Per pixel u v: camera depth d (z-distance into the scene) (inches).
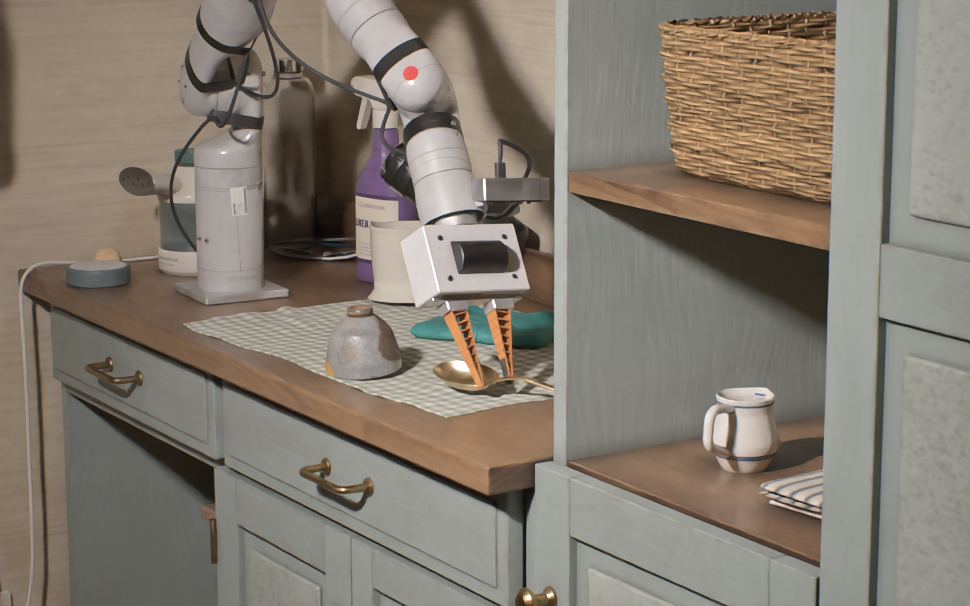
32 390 134.95
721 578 82.11
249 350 111.25
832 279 75.06
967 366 70.77
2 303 132.98
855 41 72.78
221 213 122.19
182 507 139.95
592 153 89.61
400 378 105.23
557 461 92.03
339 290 125.81
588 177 88.01
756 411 88.95
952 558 72.00
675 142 87.18
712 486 87.88
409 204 126.00
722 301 94.46
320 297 123.92
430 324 113.47
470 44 127.28
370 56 104.14
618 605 88.13
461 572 96.38
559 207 89.79
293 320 117.58
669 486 87.90
